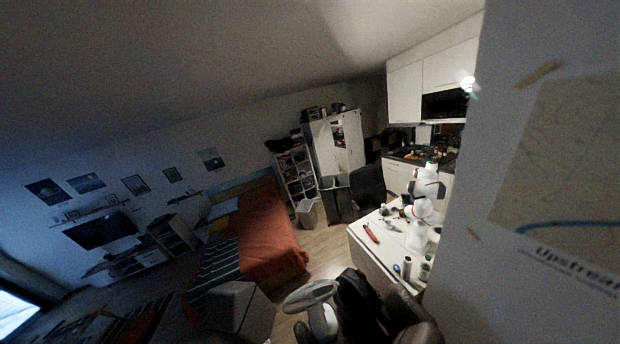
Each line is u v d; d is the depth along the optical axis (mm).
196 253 2760
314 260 2014
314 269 1888
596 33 183
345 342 925
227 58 935
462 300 557
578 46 198
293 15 713
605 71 186
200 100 1602
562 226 270
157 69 801
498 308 437
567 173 245
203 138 2579
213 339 1413
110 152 2144
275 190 3190
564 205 260
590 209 234
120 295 2217
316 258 2036
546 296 323
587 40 190
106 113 1116
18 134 949
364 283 887
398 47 1677
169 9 487
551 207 276
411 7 895
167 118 1861
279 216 2267
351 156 3249
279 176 3369
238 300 1066
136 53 632
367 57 1789
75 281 2485
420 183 851
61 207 2109
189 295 1371
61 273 2365
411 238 1123
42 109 778
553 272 301
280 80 1806
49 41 445
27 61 482
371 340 902
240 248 1817
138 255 2413
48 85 626
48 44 453
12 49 427
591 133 212
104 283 2342
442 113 1713
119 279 2415
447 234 530
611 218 217
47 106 769
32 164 1800
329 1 679
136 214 2539
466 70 1369
